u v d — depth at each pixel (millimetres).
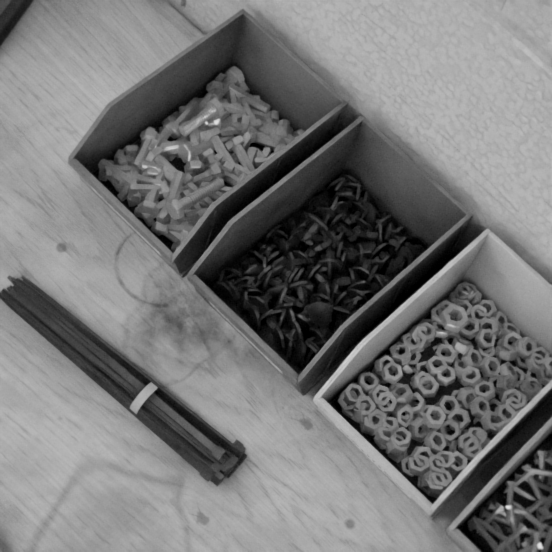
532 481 984
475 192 1014
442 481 969
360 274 1038
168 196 1040
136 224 1000
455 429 988
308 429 995
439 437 987
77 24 1126
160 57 1124
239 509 959
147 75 1114
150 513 948
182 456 962
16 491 940
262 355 1011
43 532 930
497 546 954
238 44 1089
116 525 940
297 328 1003
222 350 1013
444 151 1012
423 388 999
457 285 1060
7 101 1081
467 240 1053
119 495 950
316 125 1025
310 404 1004
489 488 921
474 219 1033
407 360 1011
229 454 956
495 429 996
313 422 998
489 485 921
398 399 994
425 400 996
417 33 960
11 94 1085
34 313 984
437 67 965
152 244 998
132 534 939
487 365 1015
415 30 960
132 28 1133
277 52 1059
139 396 965
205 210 1039
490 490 935
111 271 1028
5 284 1009
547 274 1010
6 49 1103
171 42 1133
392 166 1039
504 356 1024
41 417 967
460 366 1021
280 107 1098
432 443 980
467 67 944
